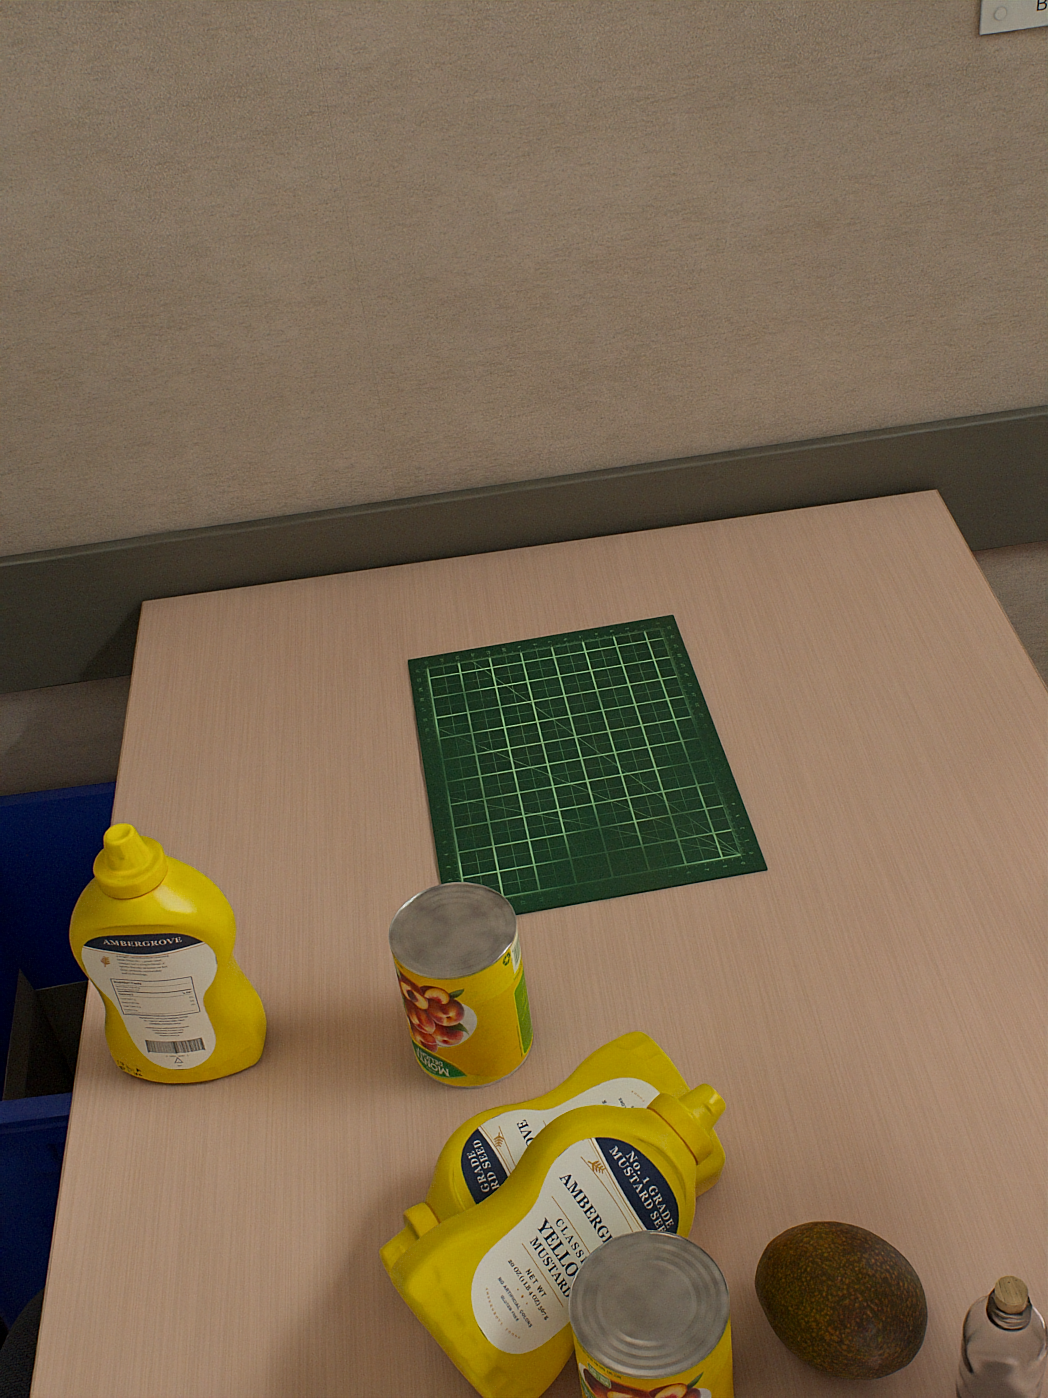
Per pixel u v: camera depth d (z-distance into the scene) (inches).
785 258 52.98
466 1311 32.05
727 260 52.82
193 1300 36.30
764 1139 38.00
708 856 45.05
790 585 54.38
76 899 65.17
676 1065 39.87
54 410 53.56
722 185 51.26
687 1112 34.16
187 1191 38.51
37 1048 62.49
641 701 50.43
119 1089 41.04
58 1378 35.19
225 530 56.44
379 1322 35.44
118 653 58.98
